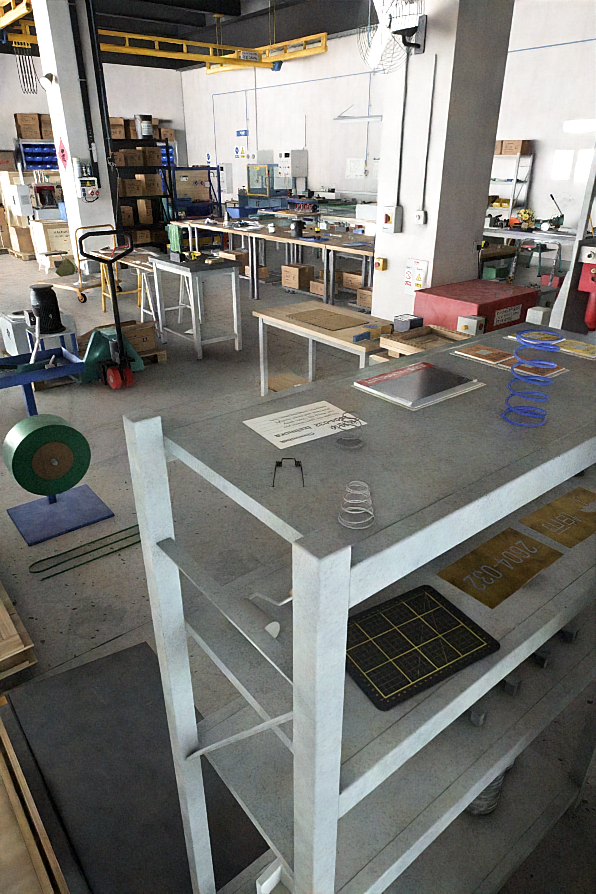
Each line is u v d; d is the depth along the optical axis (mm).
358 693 830
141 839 1572
